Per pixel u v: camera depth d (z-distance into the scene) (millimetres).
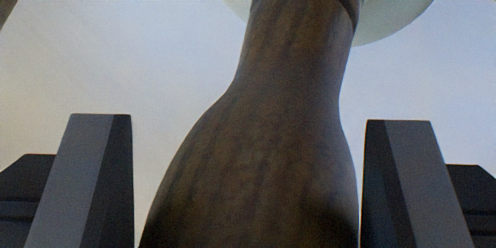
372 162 126
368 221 129
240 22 277
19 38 296
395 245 106
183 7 279
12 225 117
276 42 165
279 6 173
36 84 303
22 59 300
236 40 280
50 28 292
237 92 152
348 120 285
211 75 288
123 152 128
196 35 282
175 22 282
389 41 270
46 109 307
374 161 124
